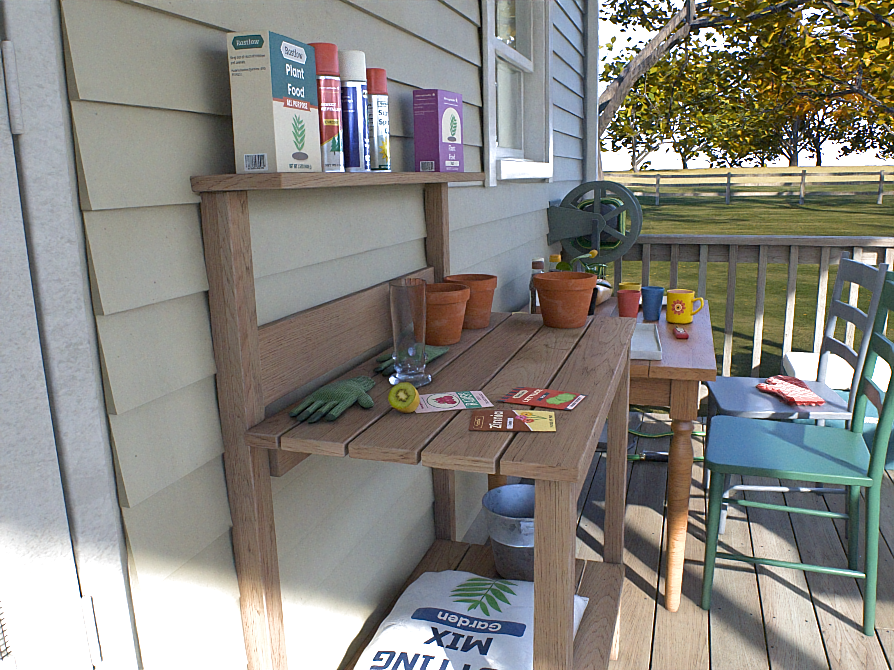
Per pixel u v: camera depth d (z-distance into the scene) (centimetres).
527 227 278.6
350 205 133.8
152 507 86.4
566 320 153.7
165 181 85.1
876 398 189.5
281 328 108.0
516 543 161.5
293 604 118.4
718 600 202.5
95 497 74.1
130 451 82.1
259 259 104.9
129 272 80.4
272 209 108.9
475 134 205.9
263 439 94.0
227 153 97.0
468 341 144.7
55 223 67.8
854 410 206.1
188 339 91.0
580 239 326.5
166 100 84.1
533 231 288.4
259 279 106.7
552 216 317.1
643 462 303.0
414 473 170.6
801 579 211.2
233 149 98.3
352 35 130.3
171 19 85.6
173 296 87.0
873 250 311.7
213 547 98.5
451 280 153.4
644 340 206.2
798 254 322.1
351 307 130.3
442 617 133.9
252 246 103.4
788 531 240.3
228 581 101.0
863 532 237.3
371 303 138.5
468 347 140.3
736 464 186.7
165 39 84.4
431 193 168.2
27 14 63.3
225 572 100.5
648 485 280.4
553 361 127.5
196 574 94.8
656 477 287.6
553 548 85.5
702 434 329.4
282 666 107.4
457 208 194.0
